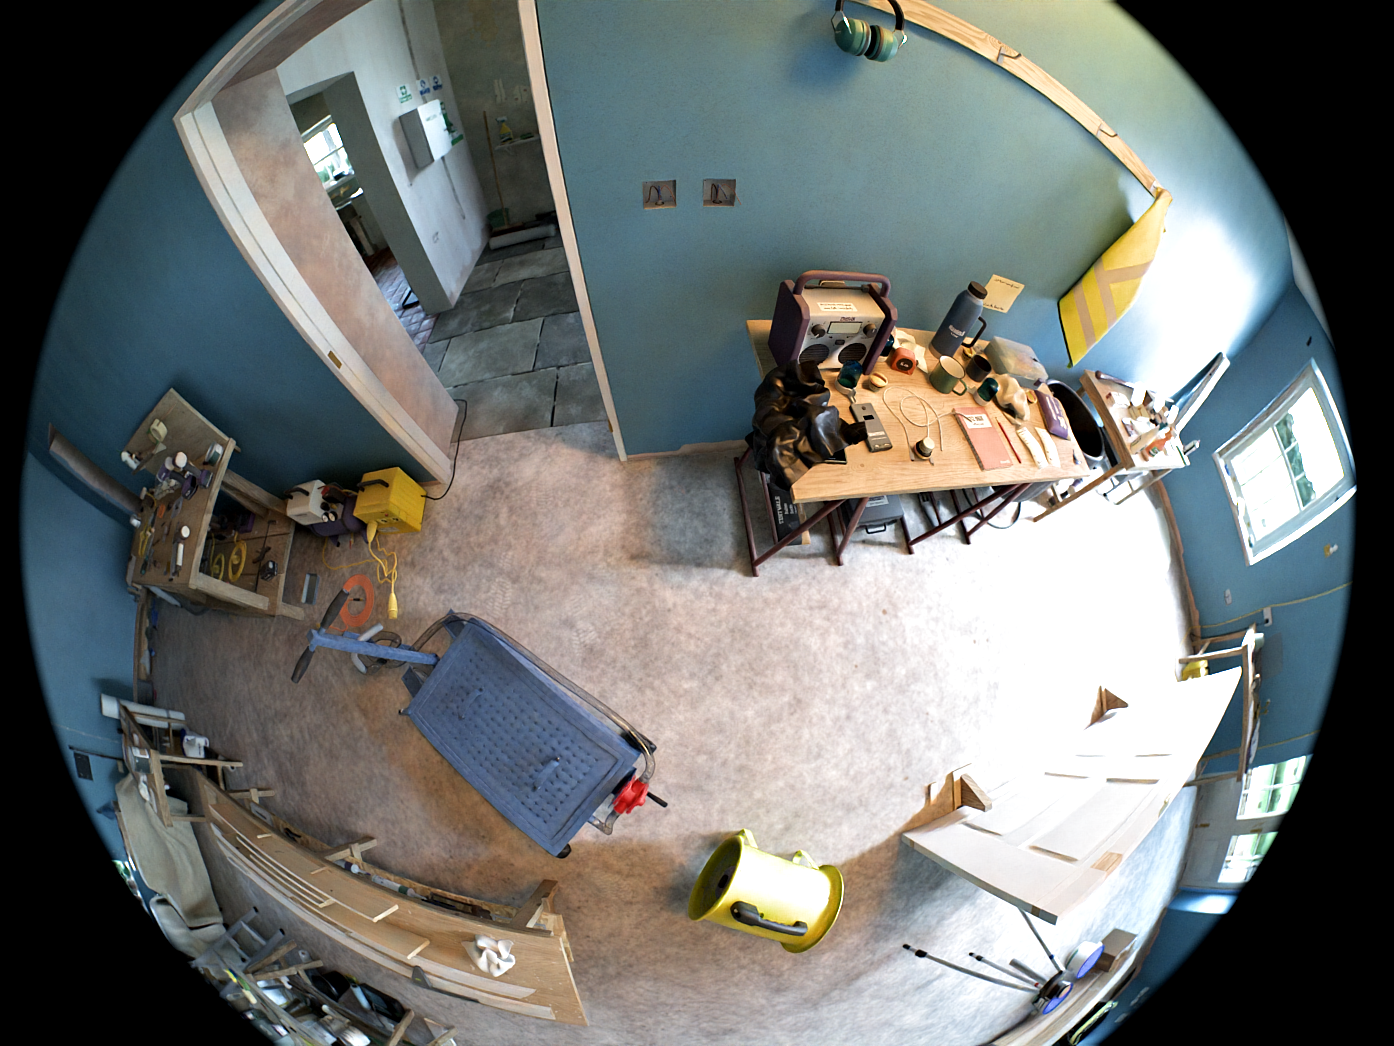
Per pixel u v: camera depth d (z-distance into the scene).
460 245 2.308
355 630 1.440
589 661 1.444
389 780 1.166
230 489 1.088
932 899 0.936
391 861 0.979
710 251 0.862
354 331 1.023
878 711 1.348
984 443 0.894
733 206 0.740
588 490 1.735
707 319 1.084
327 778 1.104
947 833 0.953
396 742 1.247
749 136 0.564
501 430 1.876
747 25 0.307
